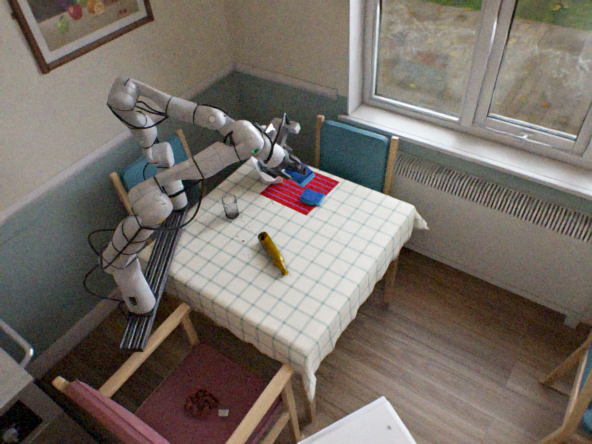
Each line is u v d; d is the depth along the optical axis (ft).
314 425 7.066
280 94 8.882
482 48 6.607
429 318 8.278
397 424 4.228
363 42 7.641
